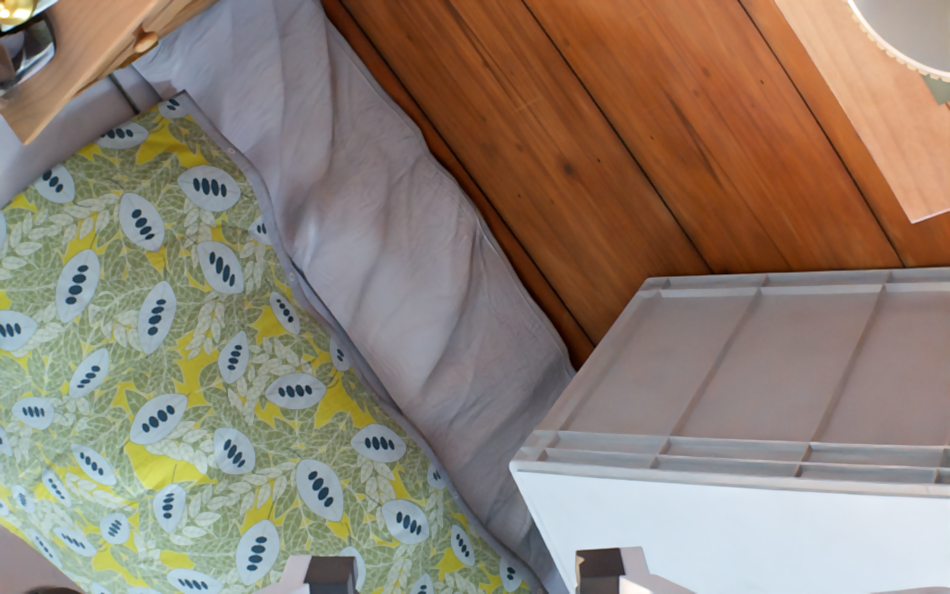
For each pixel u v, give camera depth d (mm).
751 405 1426
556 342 1903
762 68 1467
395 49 1774
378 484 1549
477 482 1761
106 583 1624
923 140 580
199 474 1456
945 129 569
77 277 1398
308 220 1648
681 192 1655
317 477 1511
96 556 1583
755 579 1394
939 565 1218
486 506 1758
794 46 1423
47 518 1596
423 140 1834
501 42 1662
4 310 1398
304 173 1706
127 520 1500
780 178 1552
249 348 1512
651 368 1583
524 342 1866
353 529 1515
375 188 1734
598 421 1527
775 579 1375
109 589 1632
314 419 1526
